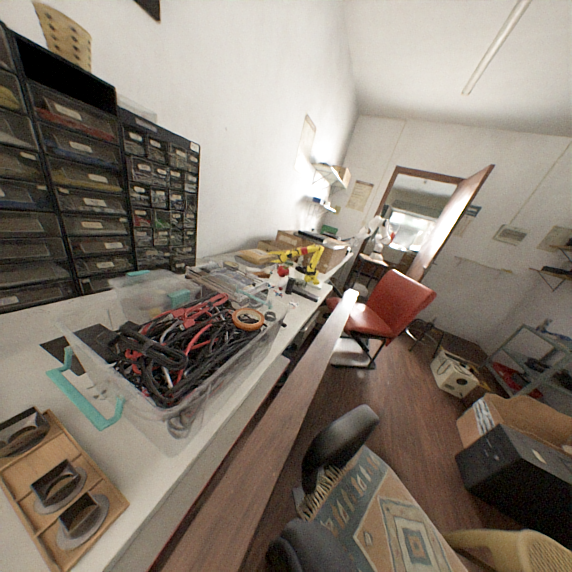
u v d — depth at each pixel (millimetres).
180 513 284
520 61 1438
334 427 508
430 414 1475
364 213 3074
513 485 934
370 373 1713
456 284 2844
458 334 3022
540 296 2355
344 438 488
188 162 889
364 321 1551
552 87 1560
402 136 2595
